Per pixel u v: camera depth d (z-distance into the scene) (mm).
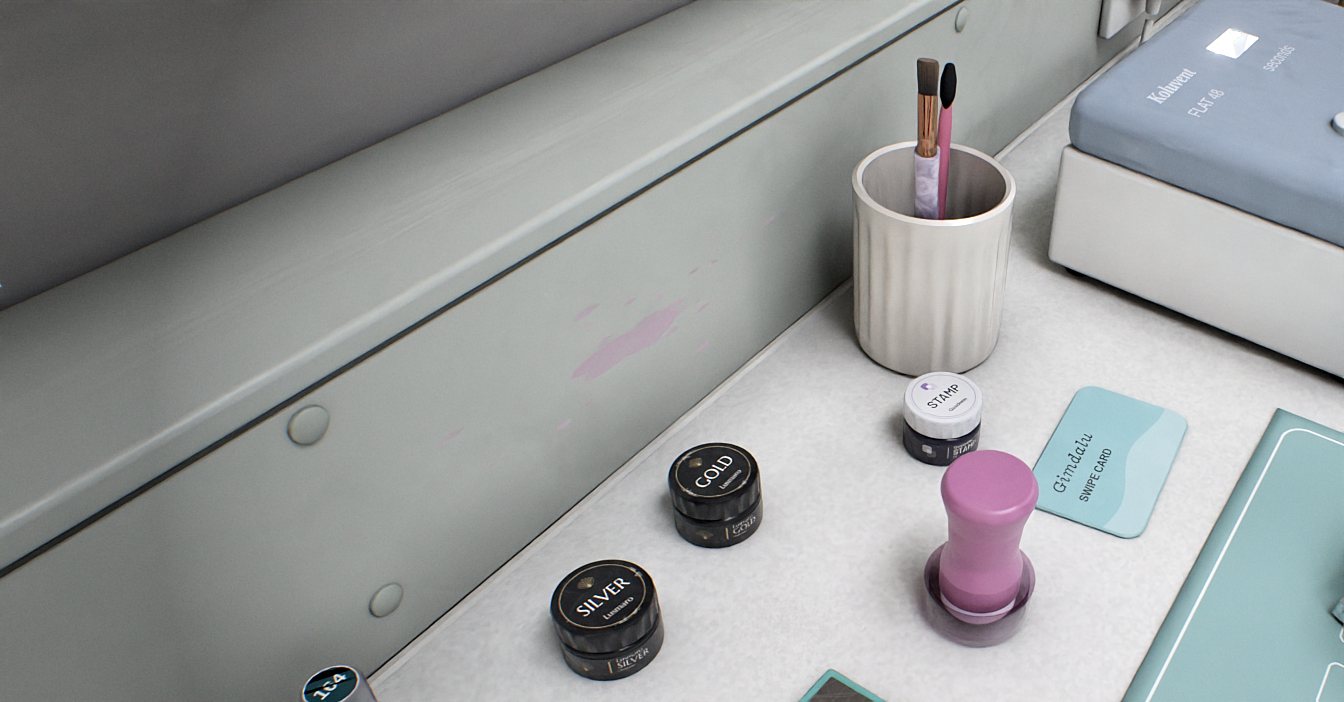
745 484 411
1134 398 515
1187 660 406
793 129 461
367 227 339
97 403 273
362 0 355
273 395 291
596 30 449
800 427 474
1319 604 434
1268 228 506
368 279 320
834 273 540
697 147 409
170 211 327
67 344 287
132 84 305
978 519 360
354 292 315
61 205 301
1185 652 409
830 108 480
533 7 417
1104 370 528
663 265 418
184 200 329
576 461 415
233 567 300
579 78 423
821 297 537
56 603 261
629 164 383
